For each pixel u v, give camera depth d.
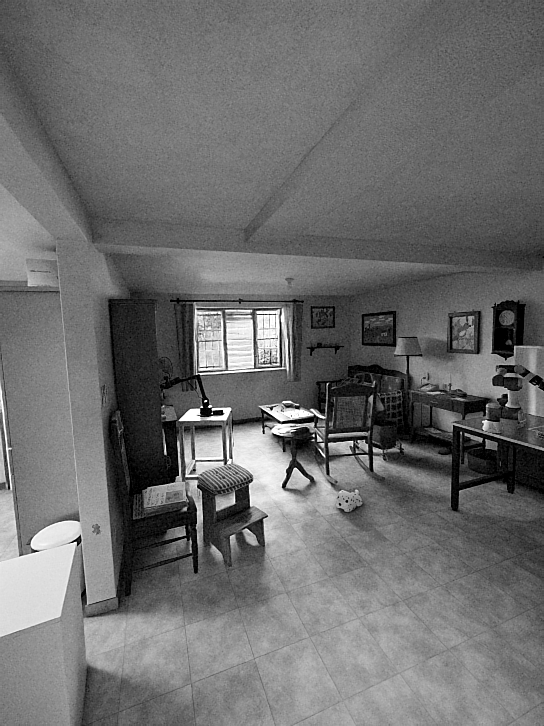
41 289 1.938
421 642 1.586
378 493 3.044
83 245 1.651
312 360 5.988
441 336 4.259
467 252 2.766
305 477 3.426
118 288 3.098
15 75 0.811
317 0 0.658
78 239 1.617
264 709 1.324
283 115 1.001
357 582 1.976
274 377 5.750
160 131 1.061
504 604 1.789
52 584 1.216
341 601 1.841
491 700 1.332
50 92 0.880
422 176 1.430
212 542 2.304
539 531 2.413
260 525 2.333
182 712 1.322
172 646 1.605
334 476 3.429
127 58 0.780
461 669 1.456
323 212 1.596
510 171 1.409
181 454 3.204
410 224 2.080
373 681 1.417
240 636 1.646
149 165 1.269
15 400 1.948
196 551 2.074
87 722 1.298
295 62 0.807
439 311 4.266
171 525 1.998
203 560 2.210
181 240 1.955
